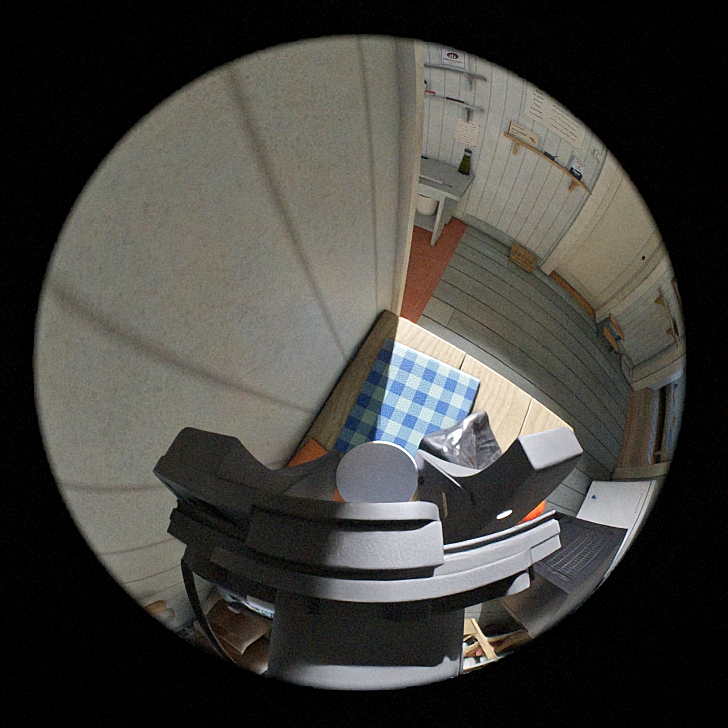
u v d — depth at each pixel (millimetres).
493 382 355
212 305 93
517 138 475
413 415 351
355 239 186
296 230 117
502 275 1321
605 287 899
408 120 101
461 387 355
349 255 194
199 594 173
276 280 129
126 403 58
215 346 109
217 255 80
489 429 323
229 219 73
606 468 787
